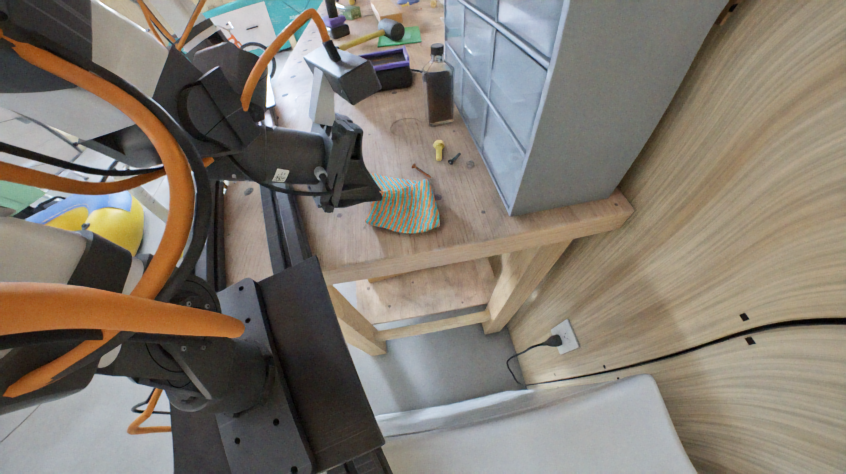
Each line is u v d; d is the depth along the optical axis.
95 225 1.196
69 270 0.075
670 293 0.294
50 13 0.070
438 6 1.073
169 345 0.109
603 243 0.424
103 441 0.830
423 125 0.491
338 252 0.336
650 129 0.254
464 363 1.021
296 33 3.404
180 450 0.166
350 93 0.196
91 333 0.058
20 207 1.525
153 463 0.782
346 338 0.755
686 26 0.161
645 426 0.216
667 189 0.282
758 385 0.182
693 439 0.245
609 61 0.186
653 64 0.189
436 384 0.982
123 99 0.066
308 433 0.181
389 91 0.587
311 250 0.341
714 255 0.227
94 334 0.059
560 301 0.606
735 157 0.190
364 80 0.196
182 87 0.133
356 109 0.550
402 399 0.957
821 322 0.153
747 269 0.190
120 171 0.113
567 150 0.263
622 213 0.339
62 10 0.073
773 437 0.178
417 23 0.916
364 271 0.342
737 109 0.178
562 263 0.573
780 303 0.164
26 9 0.066
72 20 0.075
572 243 0.521
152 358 0.101
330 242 0.347
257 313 0.235
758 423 0.185
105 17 0.088
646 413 0.224
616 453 0.206
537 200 0.328
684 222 0.264
